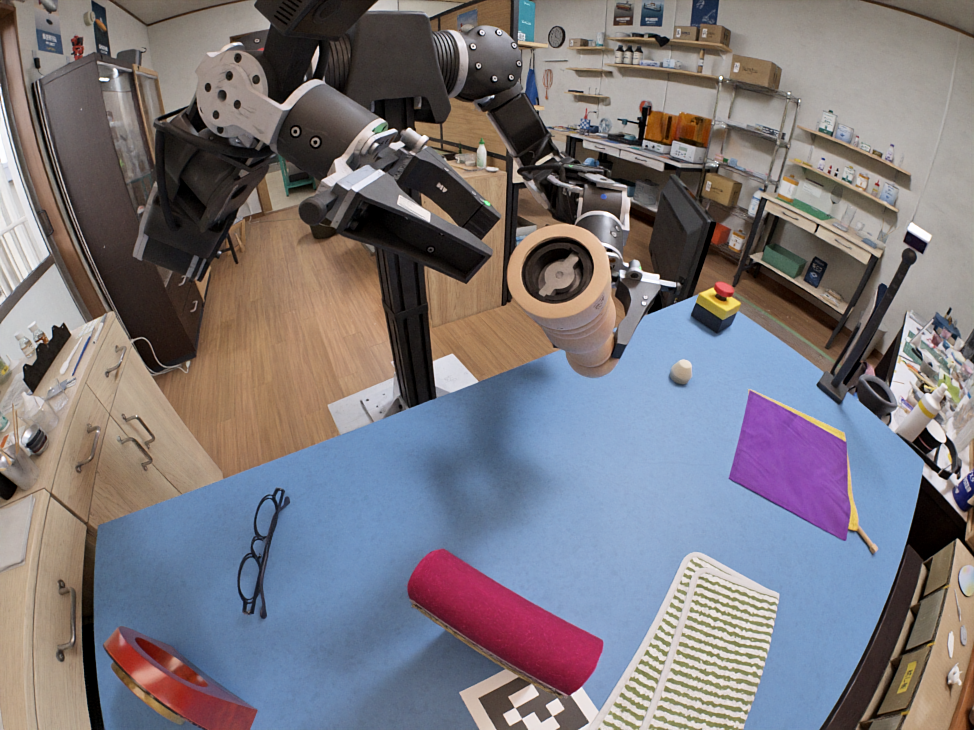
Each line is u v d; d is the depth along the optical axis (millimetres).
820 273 1949
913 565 365
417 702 235
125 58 1113
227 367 1676
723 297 616
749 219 2461
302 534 349
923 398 427
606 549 345
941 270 1209
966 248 997
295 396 1539
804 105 1651
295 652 256
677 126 2528
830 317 2093
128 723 153
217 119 163
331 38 172
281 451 1315
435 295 1806
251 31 2301
